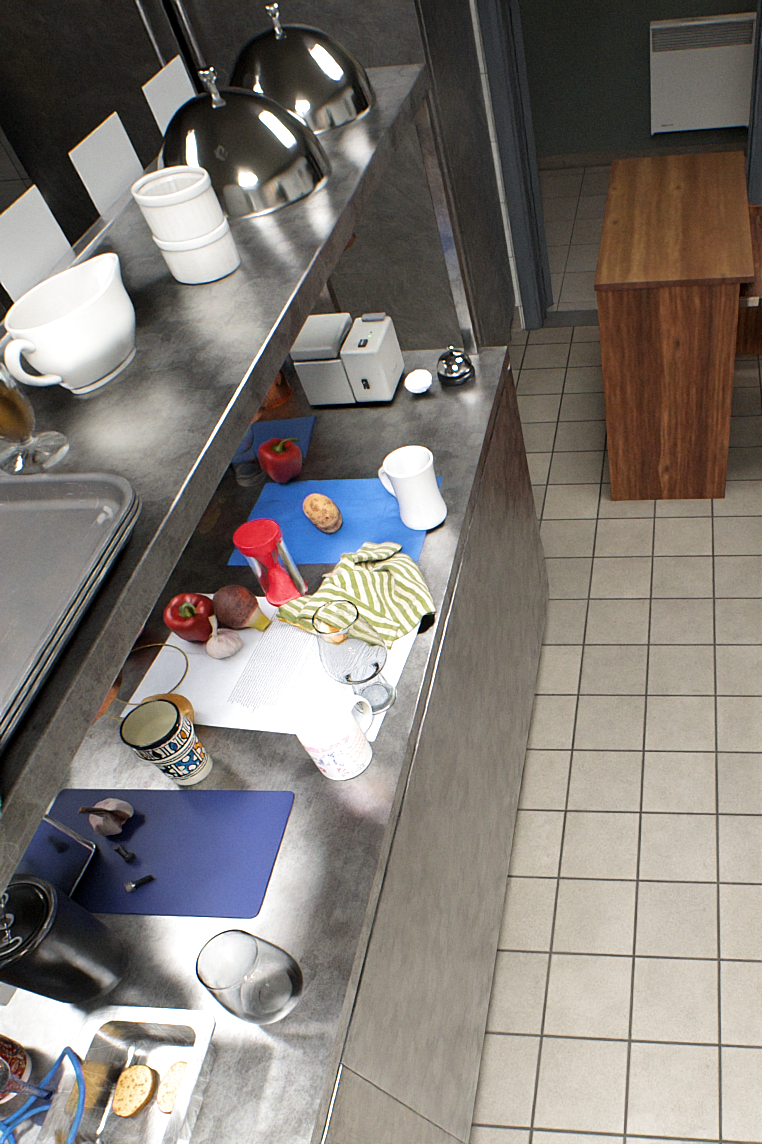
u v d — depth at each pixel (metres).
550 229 4.123
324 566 1.401
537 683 2.389
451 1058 1.426
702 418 2.536
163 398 0.808
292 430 1.646
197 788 1.152
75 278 0.831
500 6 2.650
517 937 1.942
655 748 2.220
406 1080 1.183
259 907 1.032
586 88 4.233
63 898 0.891
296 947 0.998
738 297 2.212
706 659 2.385
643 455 2.668
